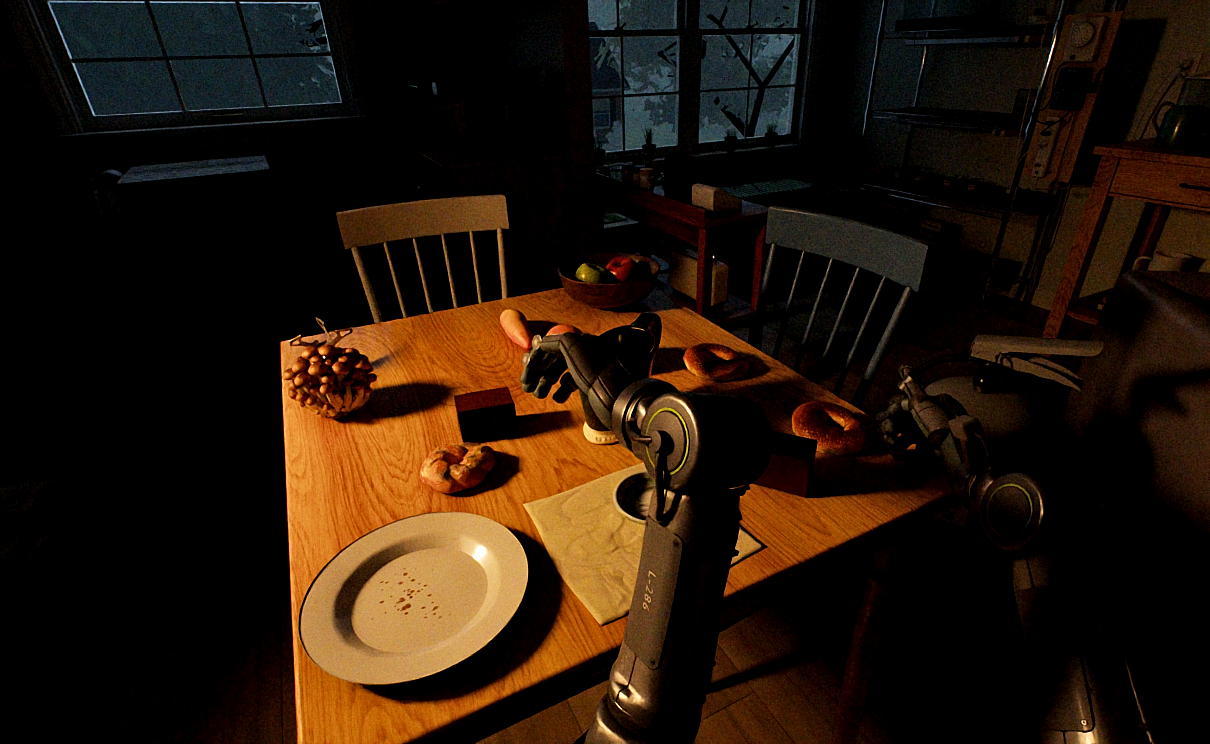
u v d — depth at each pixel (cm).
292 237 285.6
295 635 56.0
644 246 267.8
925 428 68.0
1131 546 163.9
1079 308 253.2
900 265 114.5
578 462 78.3
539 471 76.9
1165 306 127.9
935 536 124.7
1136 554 161.4
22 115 228.0
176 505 189.2
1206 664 132.7
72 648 143.7
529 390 64.6
